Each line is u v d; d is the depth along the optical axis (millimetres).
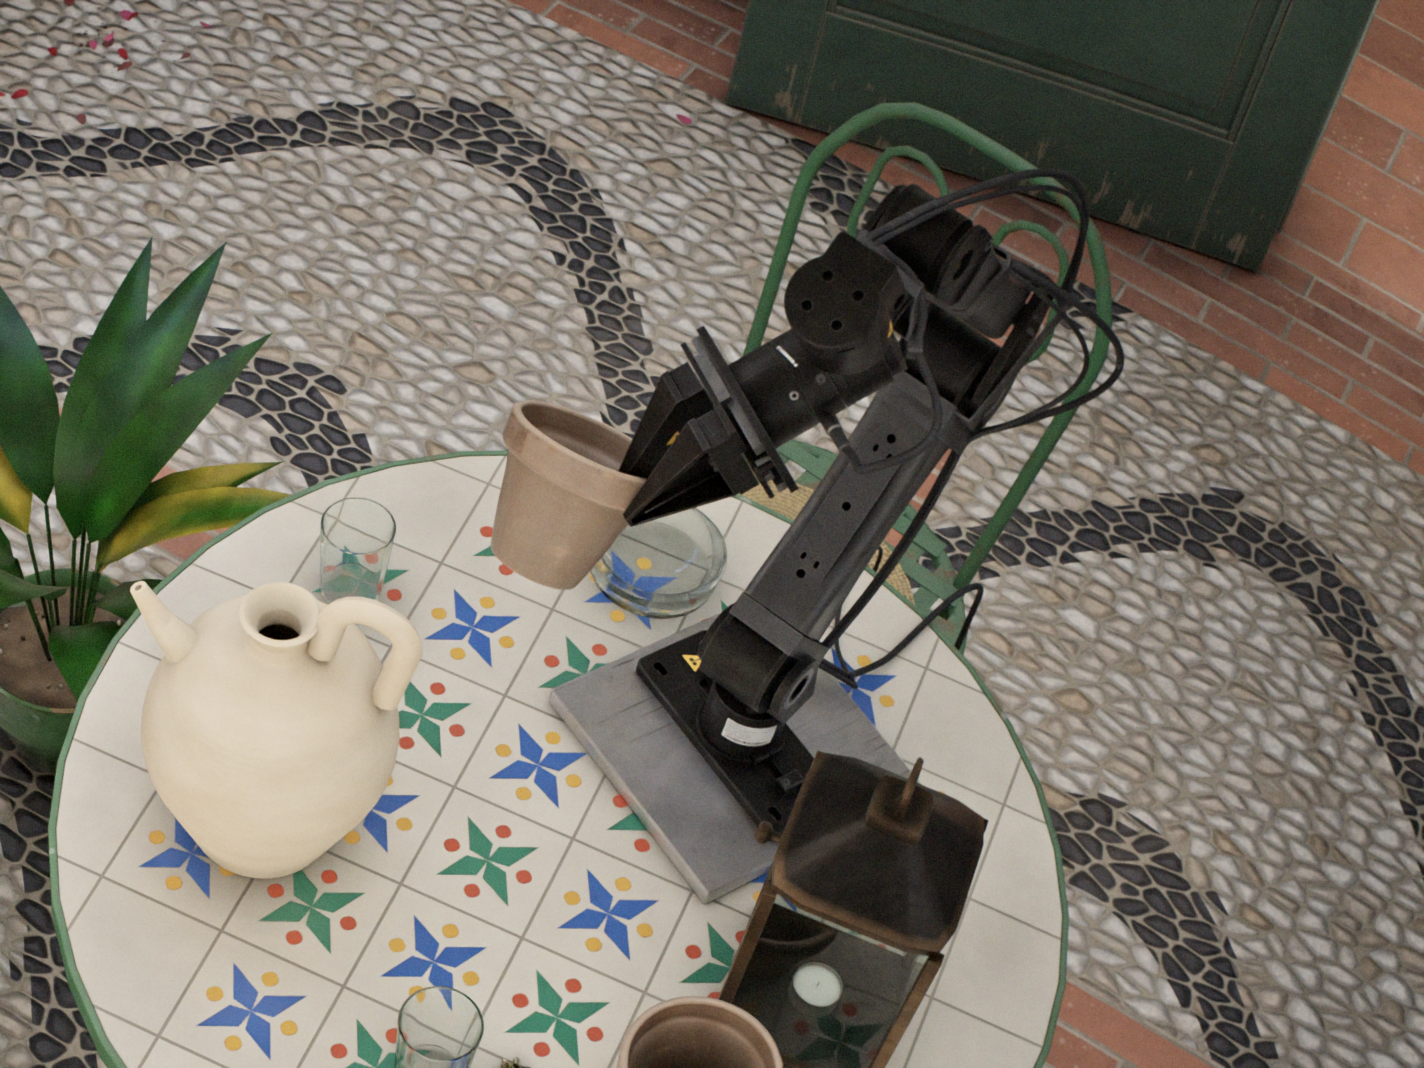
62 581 2702
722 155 3398
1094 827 2792
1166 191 3293
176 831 1861
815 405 1511
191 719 1685
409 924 1827
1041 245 3343
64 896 1825
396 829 1872
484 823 1879
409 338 3156
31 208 3259
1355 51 3100
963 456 3102
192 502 2435
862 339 1424
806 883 1603
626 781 1887
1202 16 3040
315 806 1701
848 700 1942
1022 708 2881
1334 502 3109
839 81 3350
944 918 1593
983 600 2970
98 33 3475
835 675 1936
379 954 1812
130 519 2490
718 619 1801
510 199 3316
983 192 3397
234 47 3470
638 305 3215
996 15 3168
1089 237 2098
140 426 2472
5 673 2637
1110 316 2133
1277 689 2923
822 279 1432
